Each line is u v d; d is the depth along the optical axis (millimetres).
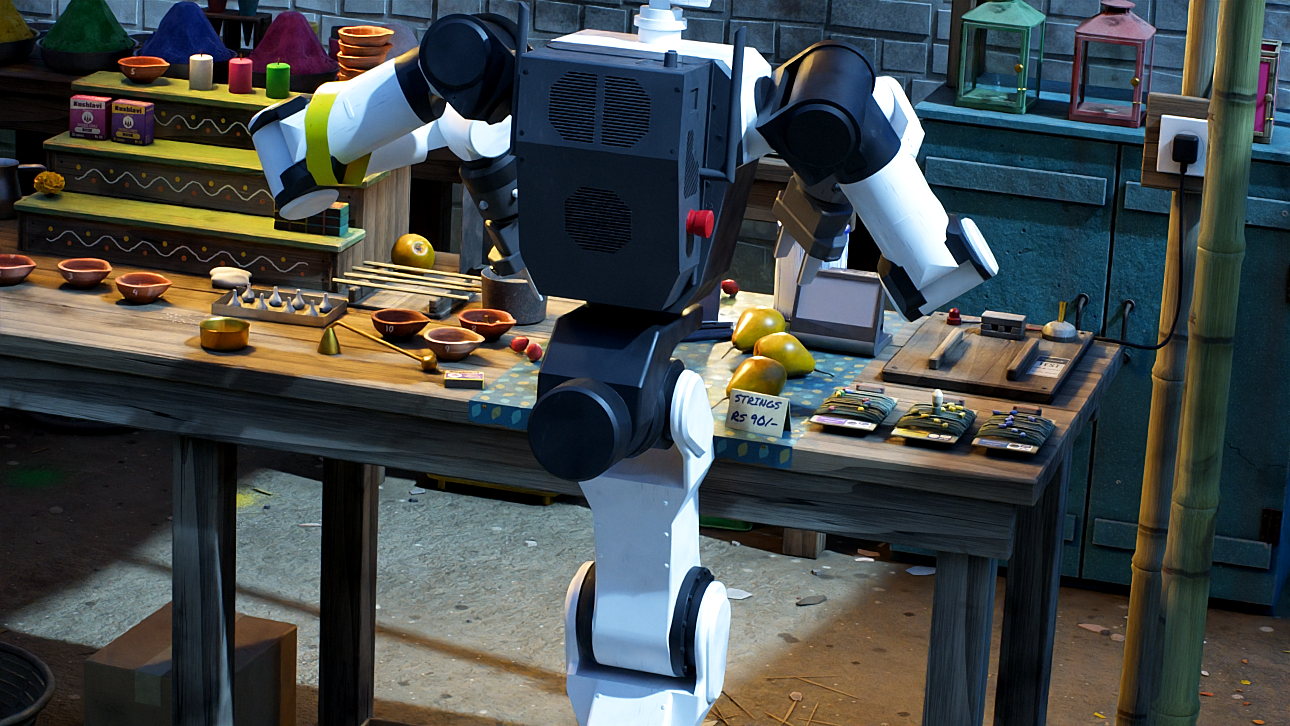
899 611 5999
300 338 4563
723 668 4213
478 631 5794
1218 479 4062
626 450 3836
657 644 4133
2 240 4988
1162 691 4141
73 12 6465
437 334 4525
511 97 3919
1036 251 5999
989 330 4686
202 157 4924
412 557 6139
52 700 5376
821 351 4635
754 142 3843
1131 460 6047
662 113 3711
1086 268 5979
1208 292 3987
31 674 5196
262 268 4825
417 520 6340
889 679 5676
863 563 6237
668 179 3731
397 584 5997
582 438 3798
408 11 7942
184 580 4578
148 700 5001
